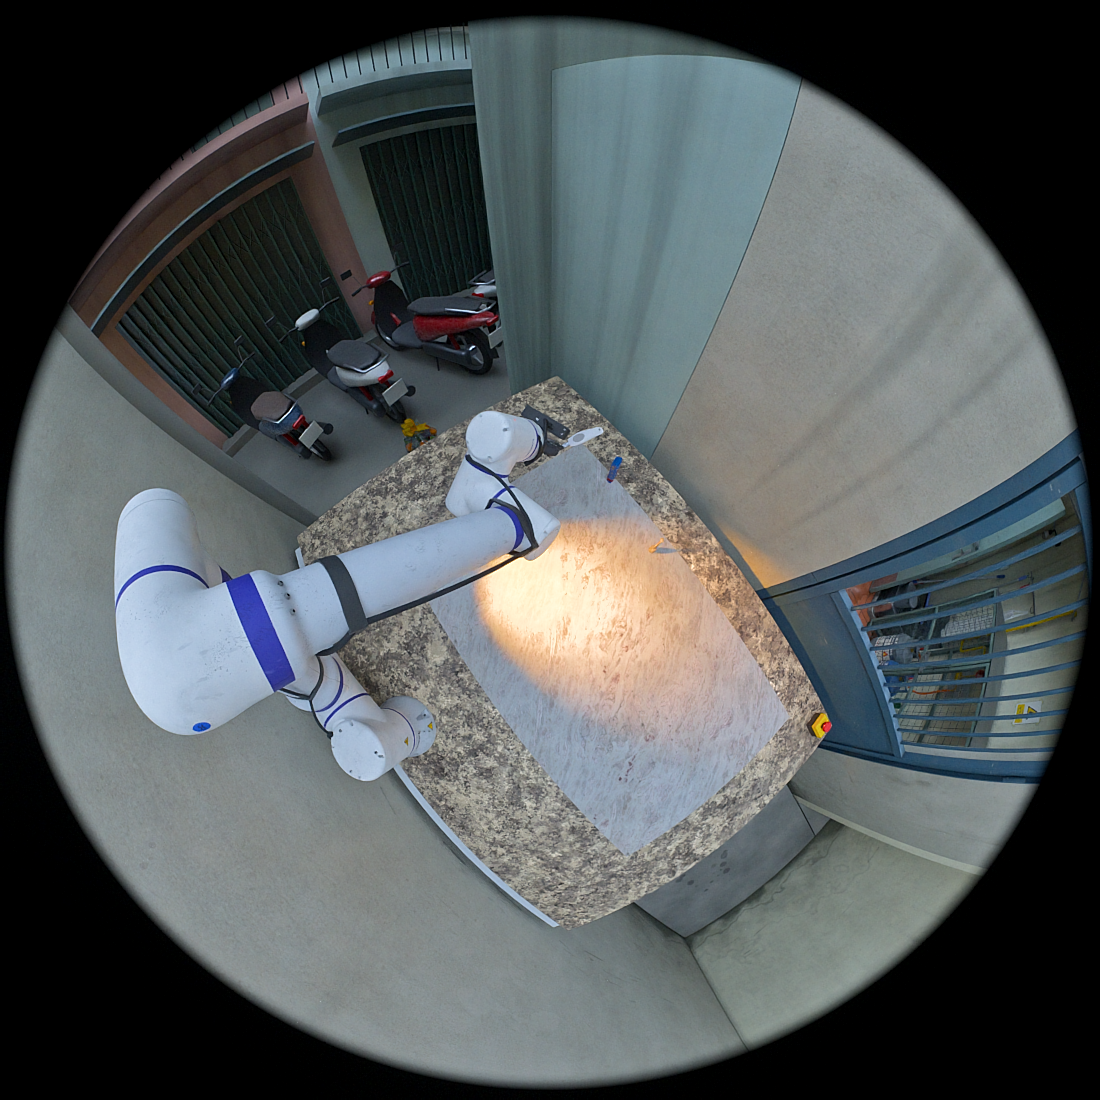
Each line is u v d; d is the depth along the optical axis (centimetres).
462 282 281.5
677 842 63.0
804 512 62.0
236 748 30.4
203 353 127.7
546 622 86.8
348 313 230.5
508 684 81.3
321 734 58.0
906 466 29.6
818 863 81.0
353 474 219.5
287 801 33.0
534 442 59.6
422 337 214.0
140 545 9.8
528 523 51.1
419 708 75.5
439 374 253.4
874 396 29.7
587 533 94.9
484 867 61.2
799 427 50.8
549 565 91.9
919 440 24.4
